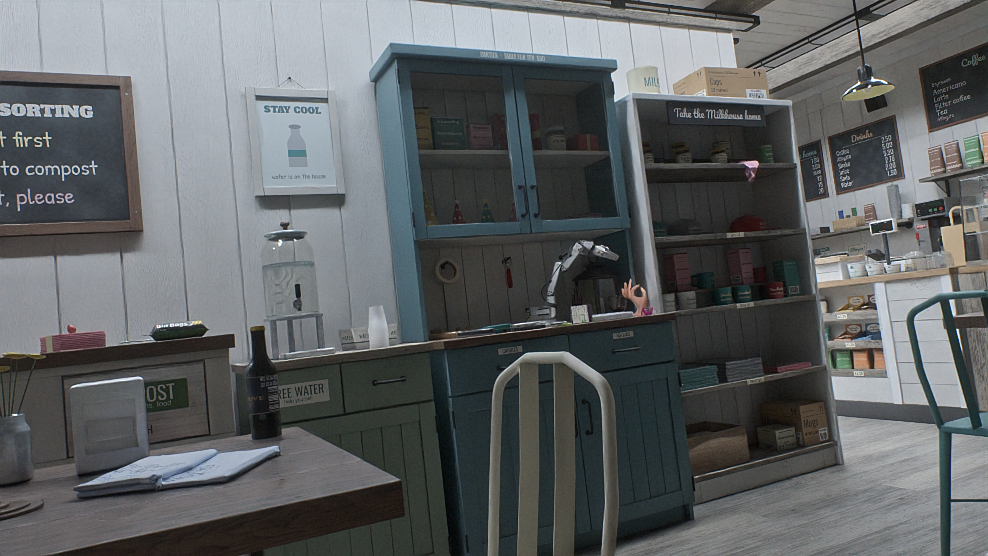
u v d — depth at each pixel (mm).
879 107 6547
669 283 3440
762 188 3752
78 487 848
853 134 6964
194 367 2013
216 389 2028
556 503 1126
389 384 2383
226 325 2611
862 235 6961
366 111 2944
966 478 2987
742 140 3827
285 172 2760
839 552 2331
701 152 3688
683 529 2743
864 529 2518
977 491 2798
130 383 1068
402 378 2367
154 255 2533
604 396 1054
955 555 2199
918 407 4187
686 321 3517
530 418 1249
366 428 2332
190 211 2602
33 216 2371
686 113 3257
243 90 2735
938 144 6229
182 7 2672
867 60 6659
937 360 4072
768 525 2677
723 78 3441
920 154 6381
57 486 963
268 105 2761
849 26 5538
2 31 2407
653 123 3569
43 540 663
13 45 2416
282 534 694
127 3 2589
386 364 2386
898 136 6548
